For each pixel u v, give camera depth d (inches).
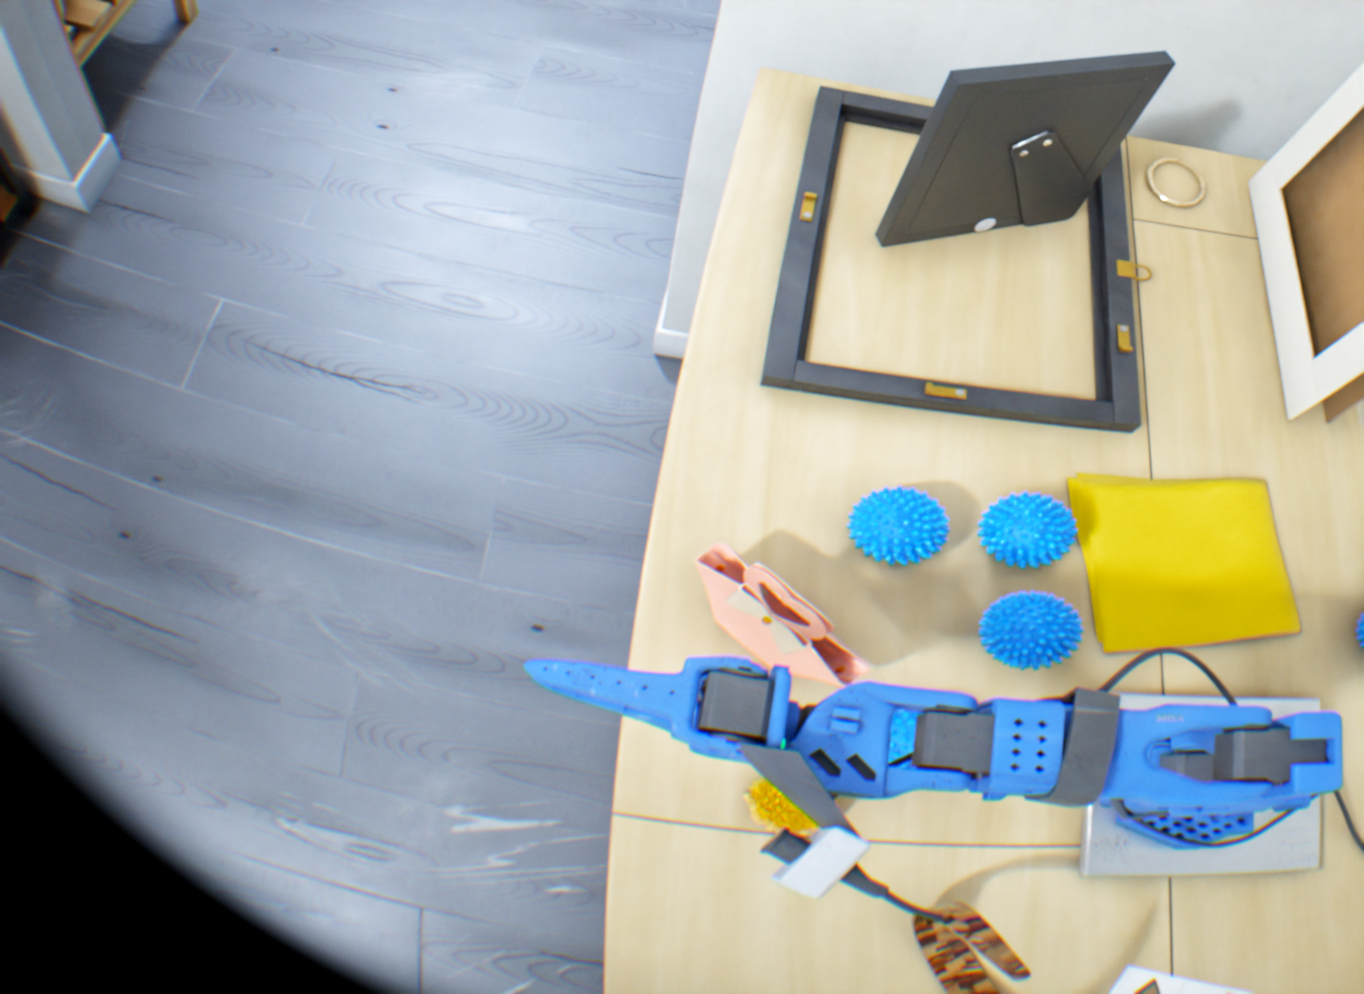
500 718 40.82
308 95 66.05
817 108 37.93
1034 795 14.62
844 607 25.24
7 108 44.96
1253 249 39.85
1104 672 25.61
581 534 50.78
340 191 61.55
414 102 68.95
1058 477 30.29
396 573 44.96
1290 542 30.45
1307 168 40.71
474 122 69.50
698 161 47.57
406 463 50.08
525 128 70.61
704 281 31.95
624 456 55.32
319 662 39.16
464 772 37.60
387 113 67.44
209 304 51.99
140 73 61.57
